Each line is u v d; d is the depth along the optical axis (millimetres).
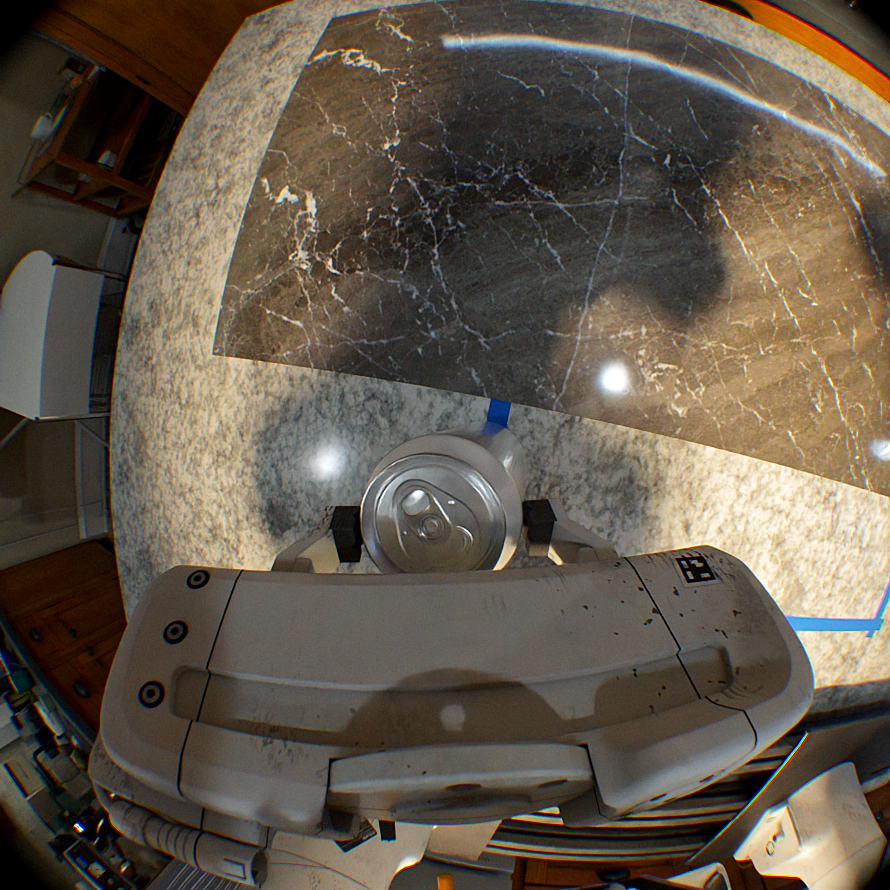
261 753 59
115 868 309
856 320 218
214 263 334
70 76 483
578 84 245
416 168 285
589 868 580
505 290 284
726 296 249
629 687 76
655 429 273
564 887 532
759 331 245
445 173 281
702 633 84
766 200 226
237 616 91
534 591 103
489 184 275
